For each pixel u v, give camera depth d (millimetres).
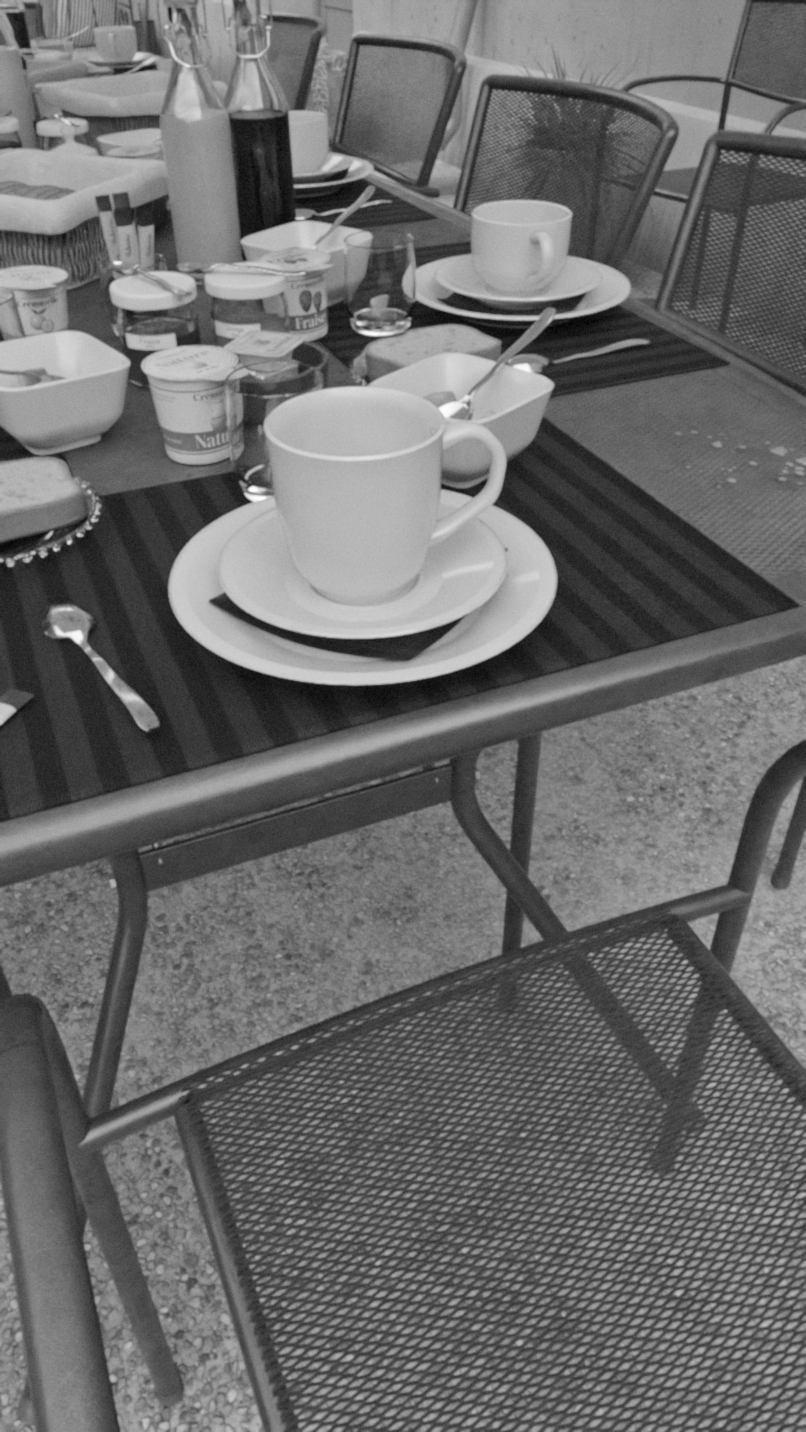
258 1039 1231
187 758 493
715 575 619
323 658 543
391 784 939
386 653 534
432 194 1904
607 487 711
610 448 765
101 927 1368
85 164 1172
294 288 913
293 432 559
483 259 967
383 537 525
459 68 1817
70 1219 412
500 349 850
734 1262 612
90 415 749
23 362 790
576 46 3930
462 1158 660
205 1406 933
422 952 1329
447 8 4675
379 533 523
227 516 637
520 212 1007
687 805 1537
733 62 2933
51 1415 359
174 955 1330
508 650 560
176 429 732
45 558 644
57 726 513
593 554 640
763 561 636
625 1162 659
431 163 1908
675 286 1336
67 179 1188
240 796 490
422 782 954
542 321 744
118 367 741
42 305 884
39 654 562
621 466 742
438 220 1301
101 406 750
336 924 1367
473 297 962
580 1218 632
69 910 1391
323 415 568
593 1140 670
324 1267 1026
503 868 1007
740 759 1616
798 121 3093
